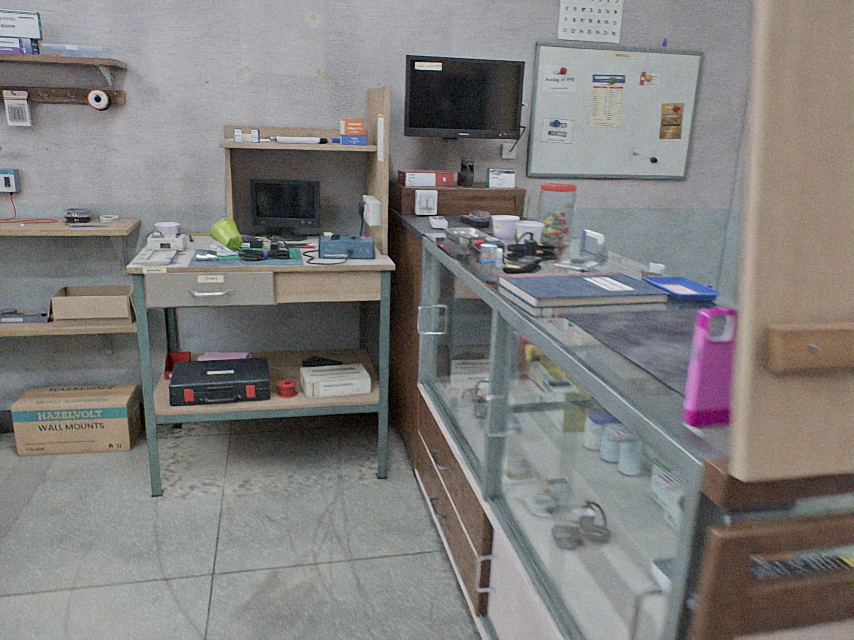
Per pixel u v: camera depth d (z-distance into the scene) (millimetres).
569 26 2771
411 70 2489
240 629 1761
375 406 2426
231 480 2467
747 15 2922
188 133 2586
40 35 2318
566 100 2845
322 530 2191
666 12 2844
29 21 2282
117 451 2644
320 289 2263
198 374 2393
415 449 2409
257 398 2377
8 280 2599
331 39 2599
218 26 2505
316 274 2246
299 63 2599
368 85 2675
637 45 2857
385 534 2182
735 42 2945
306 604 1859
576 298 1373
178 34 2485
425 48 2681
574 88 2838
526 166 2904
